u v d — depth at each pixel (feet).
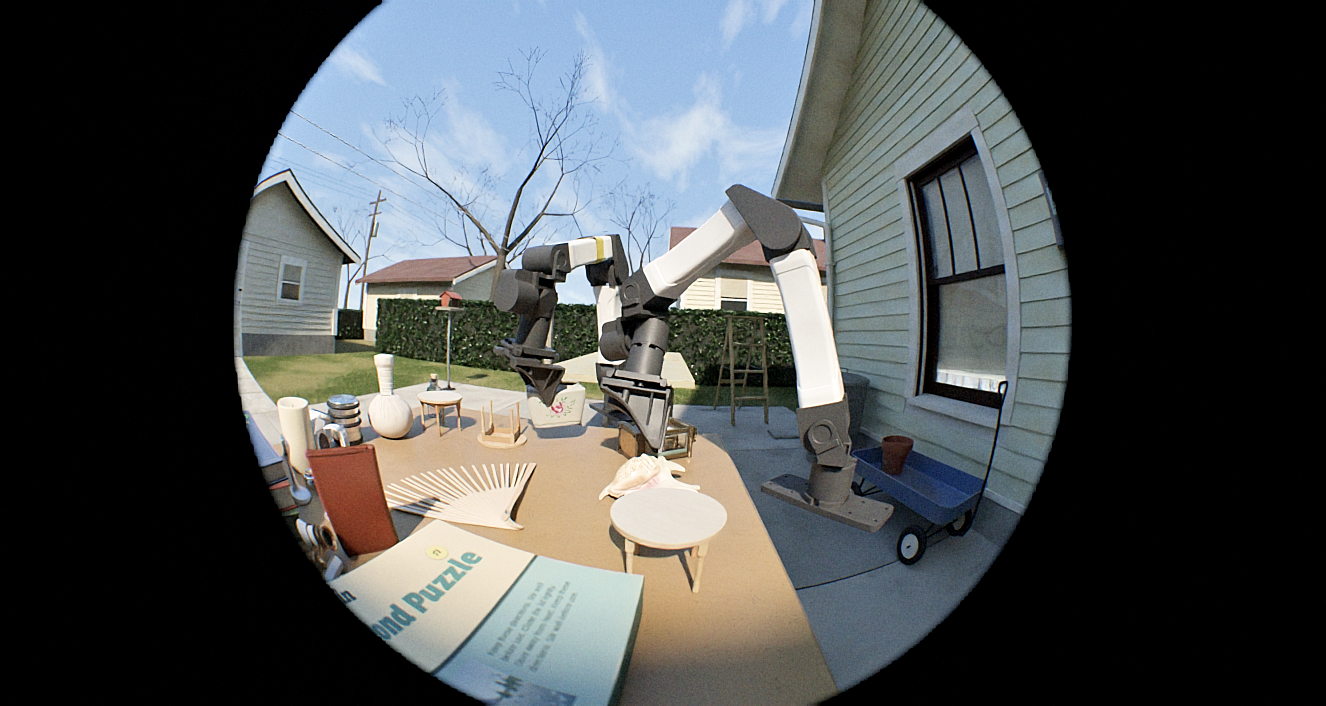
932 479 3.744
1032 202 1.797
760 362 19.902
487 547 0.658
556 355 1.931
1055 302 1.517
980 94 2.091
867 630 1.668
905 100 4.803
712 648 0.491
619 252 2.579
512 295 1.626
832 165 9.566
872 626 1.699
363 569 0.343
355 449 0.624
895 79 4.861
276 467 0.344
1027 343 2.342
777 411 13.331
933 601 1.461
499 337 20.560
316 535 0.329
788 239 1.284
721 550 0.963
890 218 6.608
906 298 6.155
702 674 0.394
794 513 4.983
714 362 20.037
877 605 2.059
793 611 0.590
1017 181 2.091
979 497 2.126
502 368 20.713
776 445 8.947
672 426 2.040
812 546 3.847
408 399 10.385
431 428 1.889
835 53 6.400
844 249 9.312
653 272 1.732
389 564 0.425
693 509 0.865
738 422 11.660
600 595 0.554
